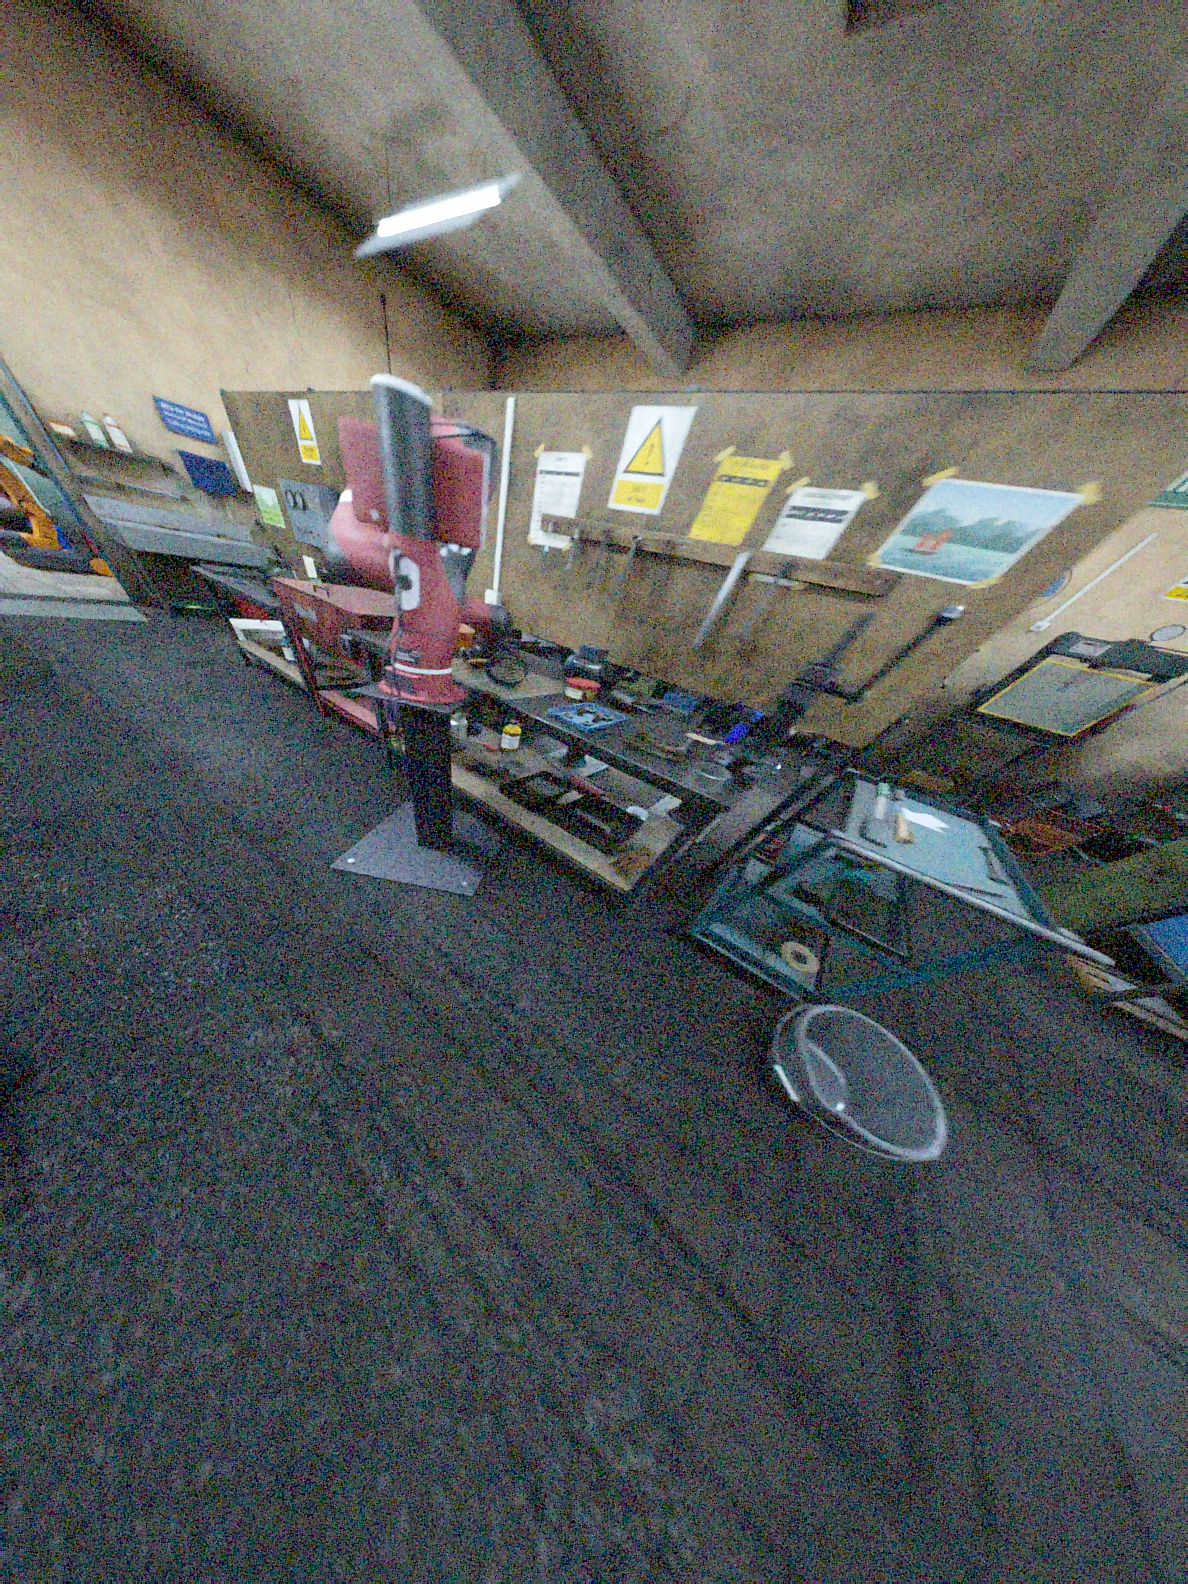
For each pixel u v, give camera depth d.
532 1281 0.614
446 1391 0.518
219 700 2.070
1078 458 0.639
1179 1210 0.910
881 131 1.496
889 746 3.478
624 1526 0.468
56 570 3.577
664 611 1.191
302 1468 0.457
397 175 2.186
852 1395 0.586
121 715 1.745
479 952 1.099
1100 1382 0.651
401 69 1.682
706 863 1.731
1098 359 1.992
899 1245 0.747
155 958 0.903
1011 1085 1.099
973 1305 0.698
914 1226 0.777
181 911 1.015
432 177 2.145
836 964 1.363
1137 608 2.319
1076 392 0.610
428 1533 0.442
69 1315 0.508
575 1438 0.509
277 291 2.628
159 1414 0.466
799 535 0.903
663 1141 0.809
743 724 1.050
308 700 2.312
